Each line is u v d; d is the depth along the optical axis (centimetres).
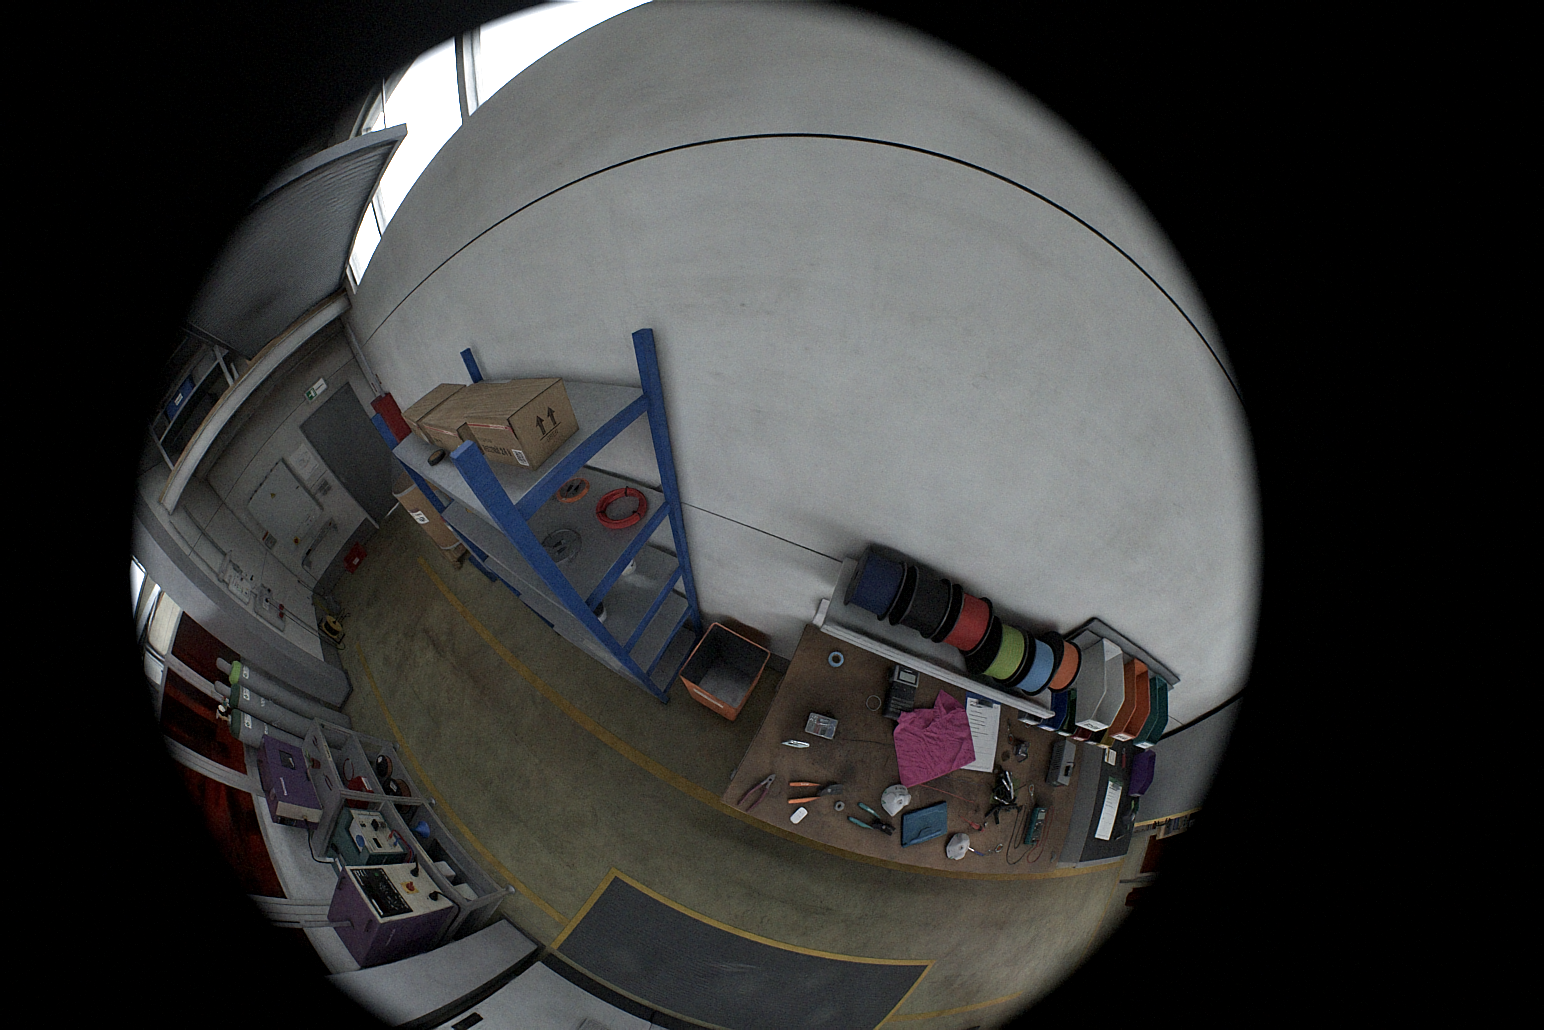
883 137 12.7
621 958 80.4
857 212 26.2
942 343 35.6
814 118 14.2
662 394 73.9
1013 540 50.8
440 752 162.7
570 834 137.2
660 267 48.9
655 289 53.7
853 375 49.9
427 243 54.3
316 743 78.4
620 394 73.1
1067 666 42.4
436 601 245.9
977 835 56.6
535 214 43.1
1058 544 42.2
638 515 96.6
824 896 103.3
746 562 117.8
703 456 87.7
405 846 80.4
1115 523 27.7
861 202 24.4
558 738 176.3
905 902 85.9
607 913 103.3
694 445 86.1
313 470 203.0
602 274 54.5
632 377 76.9
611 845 134.2
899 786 76.6
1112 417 19.1
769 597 128.6
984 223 15.8
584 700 192.1
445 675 201.7
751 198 31.2
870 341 43.1
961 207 16.1
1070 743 56.8
